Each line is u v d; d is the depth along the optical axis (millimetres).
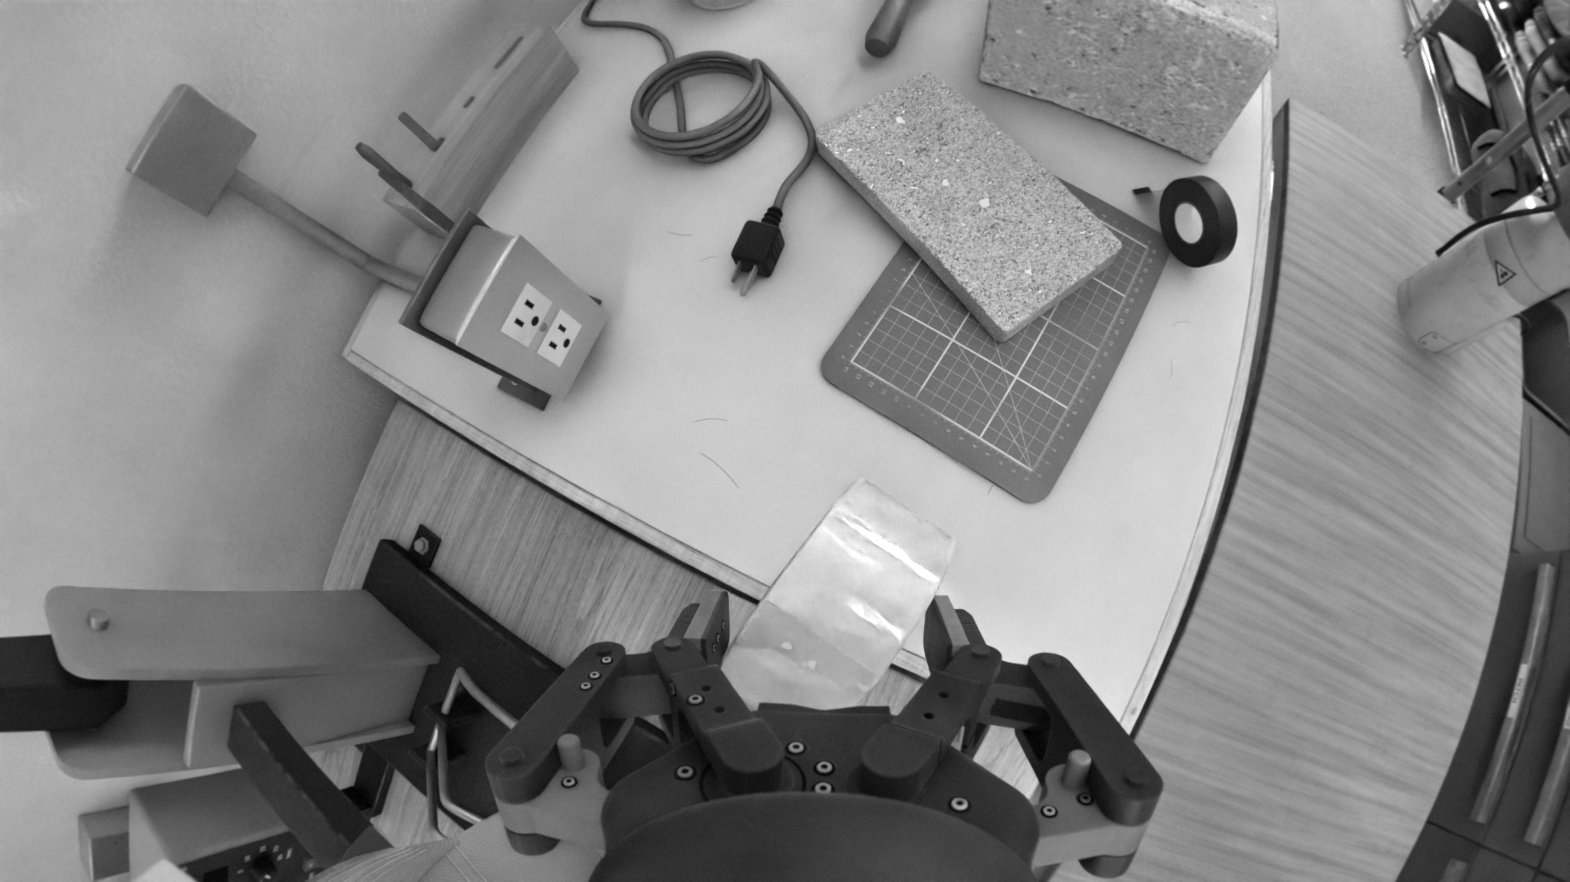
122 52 190
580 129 488
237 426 421
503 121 462
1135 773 86
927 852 55
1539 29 506
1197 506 318
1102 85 354
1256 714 353
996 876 55
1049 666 131
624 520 390
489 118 446
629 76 495
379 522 550
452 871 216
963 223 367
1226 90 290
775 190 428
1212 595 387
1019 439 349
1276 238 455
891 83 435
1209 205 296
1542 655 429
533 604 494
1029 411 351
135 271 277
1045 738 128
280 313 430
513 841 95
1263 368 418
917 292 384
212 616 301
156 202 274
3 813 165
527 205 477
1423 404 366
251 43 285
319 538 560
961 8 445
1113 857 83
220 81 278
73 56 157
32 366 209
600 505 396
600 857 286
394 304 486
